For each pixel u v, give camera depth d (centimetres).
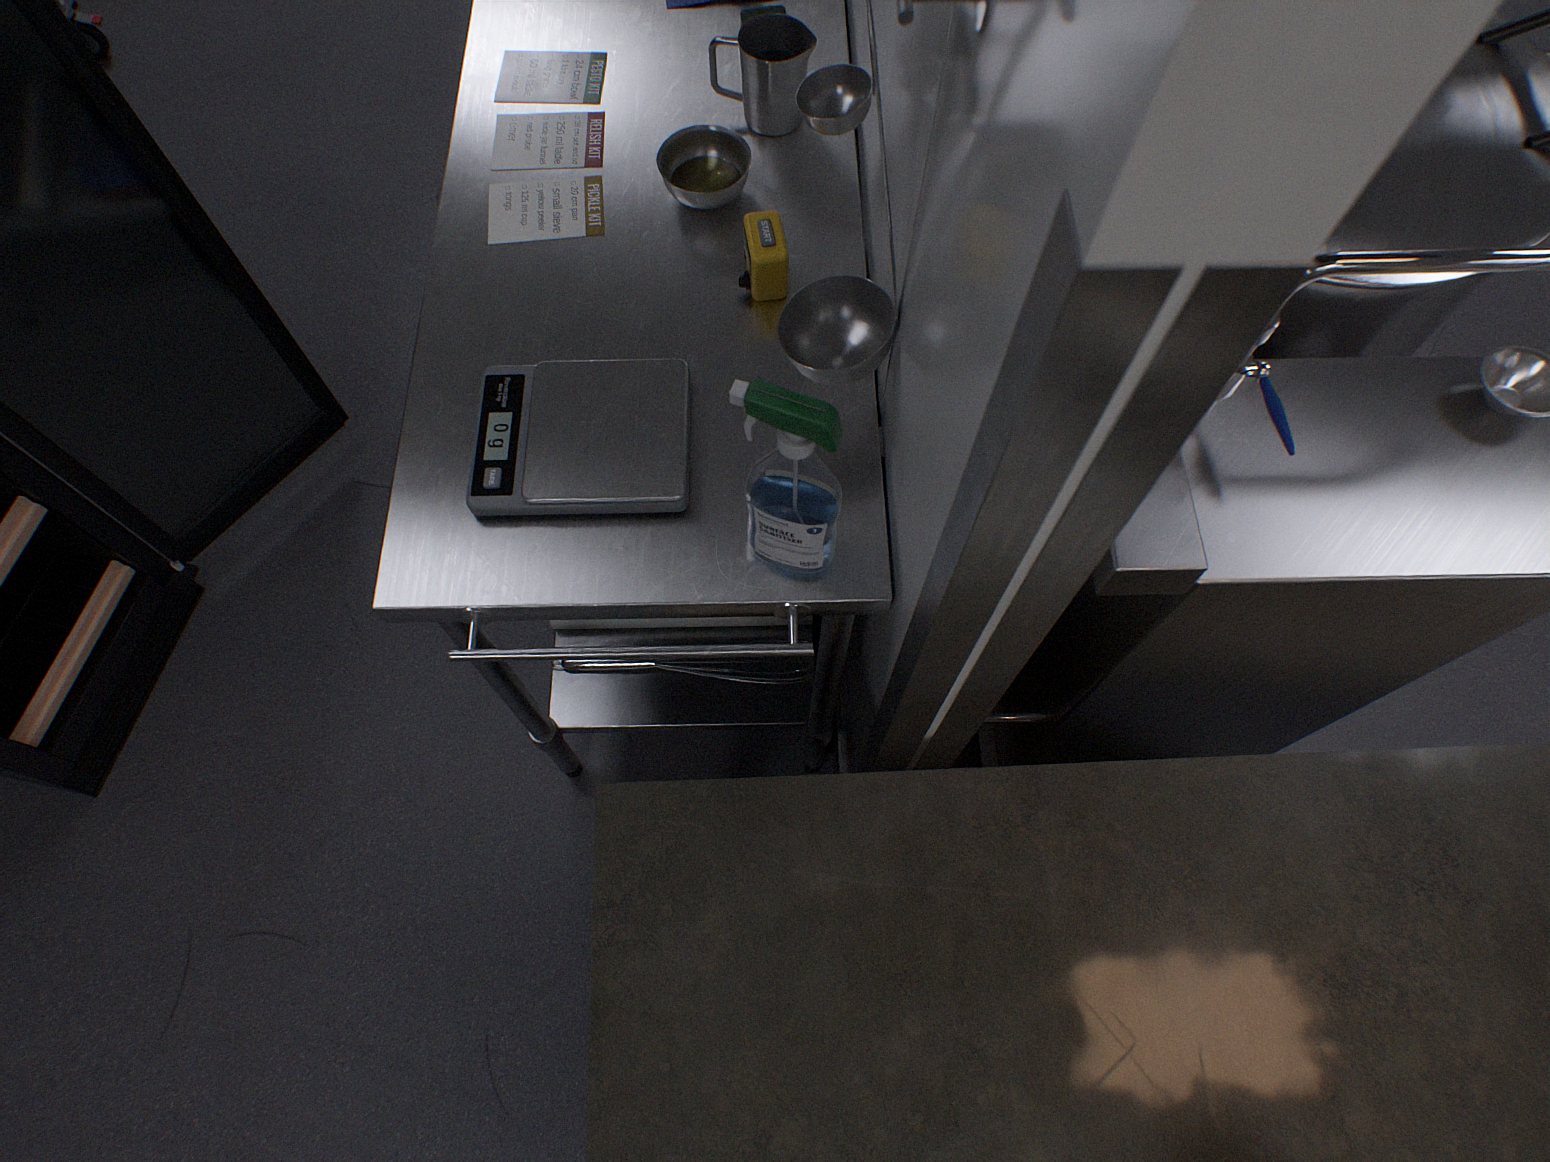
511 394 108.2
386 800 181.5
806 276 118.5
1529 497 102.1
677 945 97.2
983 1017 94.4
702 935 97.6
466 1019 165.8
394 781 183.0
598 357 113.5
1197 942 97.3
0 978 168.7
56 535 173.1
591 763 184.5
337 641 194.9
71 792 182.2
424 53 267.9
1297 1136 90.2
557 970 169.1
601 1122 90.7
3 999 167.4
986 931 97.8
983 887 99.6
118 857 177.2
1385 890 99.4
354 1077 162.1
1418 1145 90.0
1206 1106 91.2
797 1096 91.6
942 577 74.5
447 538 103.5
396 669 192.4
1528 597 103.1
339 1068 162.7
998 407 56.2
